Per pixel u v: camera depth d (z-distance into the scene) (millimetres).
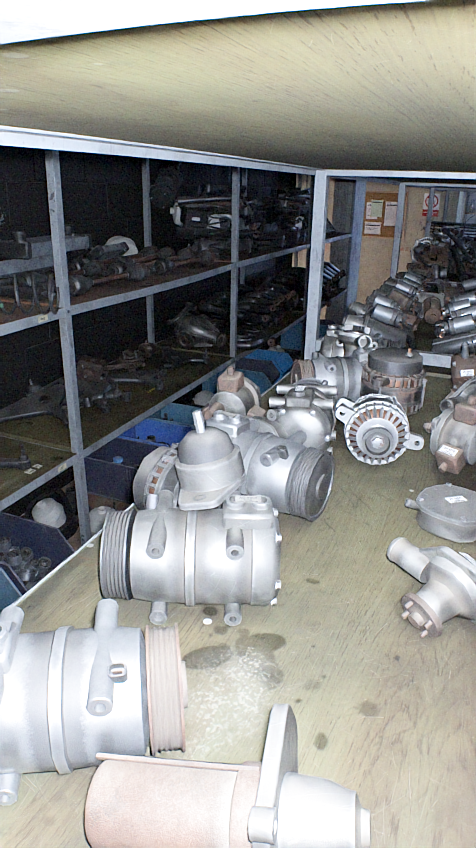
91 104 426
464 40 223
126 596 707
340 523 939
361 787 516
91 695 461
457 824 483
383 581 800
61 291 2123
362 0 129
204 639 691
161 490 835
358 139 676
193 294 4548
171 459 854
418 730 574
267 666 652
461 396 1324
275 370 5052
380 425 1076
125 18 147
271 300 4531
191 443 726
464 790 512
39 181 2824
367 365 1295
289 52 255
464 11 187
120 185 3436
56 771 524
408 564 742
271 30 220
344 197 6234
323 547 875
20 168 2692
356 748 554
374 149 824
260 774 410
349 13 195
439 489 958
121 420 2714
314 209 1668
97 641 516
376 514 967
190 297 4510
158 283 2776
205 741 560
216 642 687
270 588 691
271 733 439
